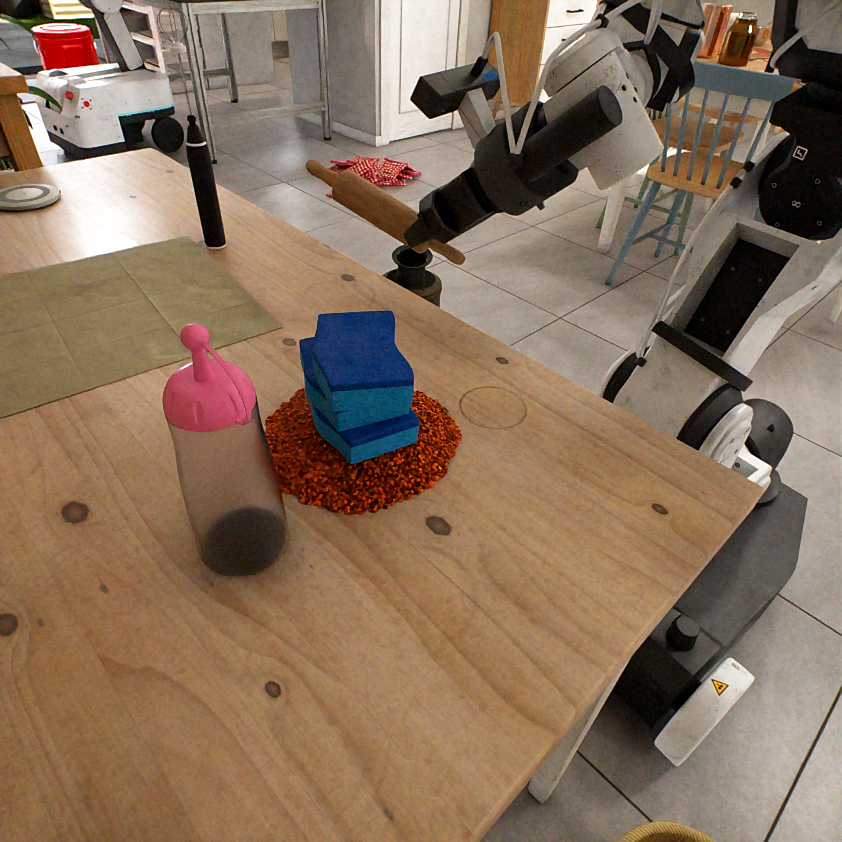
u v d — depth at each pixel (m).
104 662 0.371
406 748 0.340
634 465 0.527
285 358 0.629
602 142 0.526
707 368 0.773
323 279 0.767
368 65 3.425
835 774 1.027
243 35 4.581
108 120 3.082
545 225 2.831
